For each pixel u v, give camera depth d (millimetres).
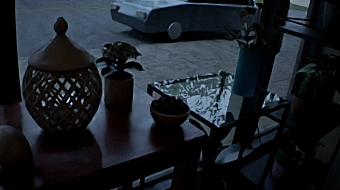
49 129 513
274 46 744
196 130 629
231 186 841
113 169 486
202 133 620
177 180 664
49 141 524
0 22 622
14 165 415
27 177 421
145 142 564
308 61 1855
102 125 604
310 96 1090
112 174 501
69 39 500
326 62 1153
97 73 535
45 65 460
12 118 580
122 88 664
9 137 406
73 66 474
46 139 528
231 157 971
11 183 401
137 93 781
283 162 1259
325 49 1773
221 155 1008
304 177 1316
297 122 1087
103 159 497
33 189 400
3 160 400
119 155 514
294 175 1329
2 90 690
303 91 1094
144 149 541
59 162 471
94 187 486
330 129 1066
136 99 745
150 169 560
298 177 1052
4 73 678
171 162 593
